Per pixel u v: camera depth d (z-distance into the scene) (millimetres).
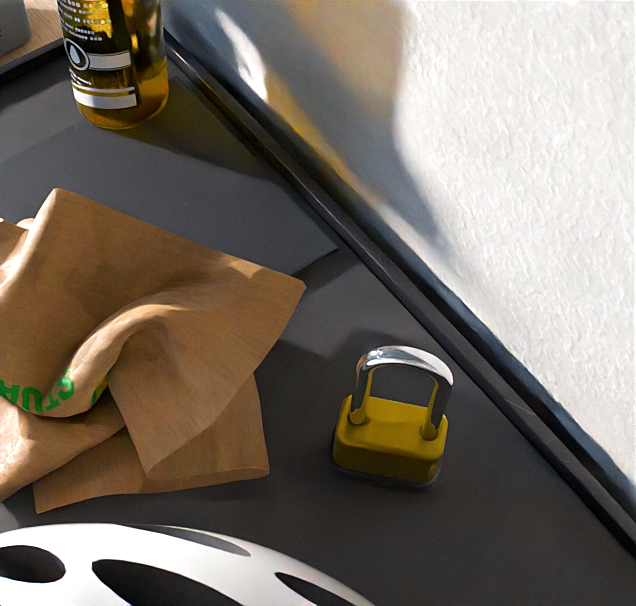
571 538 454
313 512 459
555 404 501
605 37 336
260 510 458
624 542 452
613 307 417
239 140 596
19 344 447
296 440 481
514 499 466
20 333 447
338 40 500
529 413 483
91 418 461
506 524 458
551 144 397
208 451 452
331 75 526
